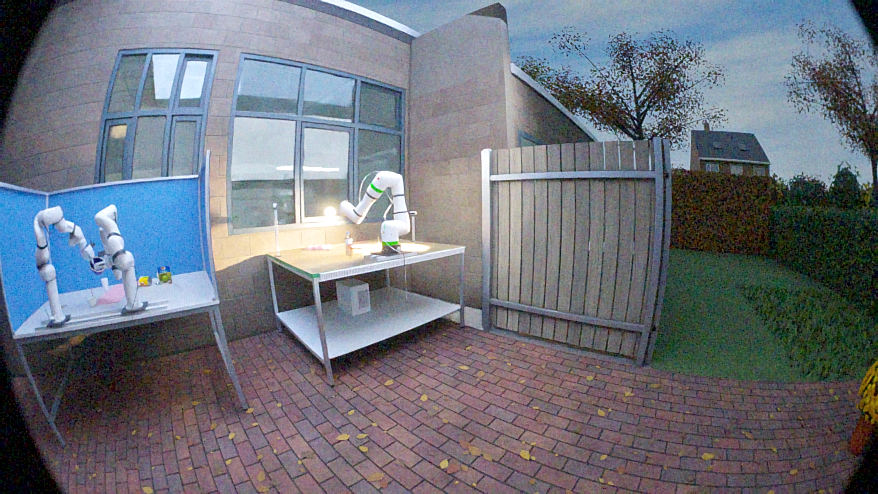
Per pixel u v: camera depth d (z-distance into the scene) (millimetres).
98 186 1048
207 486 692
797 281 2916
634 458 1039
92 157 1001
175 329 1824
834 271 1956
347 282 2839
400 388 1904
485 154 2704
